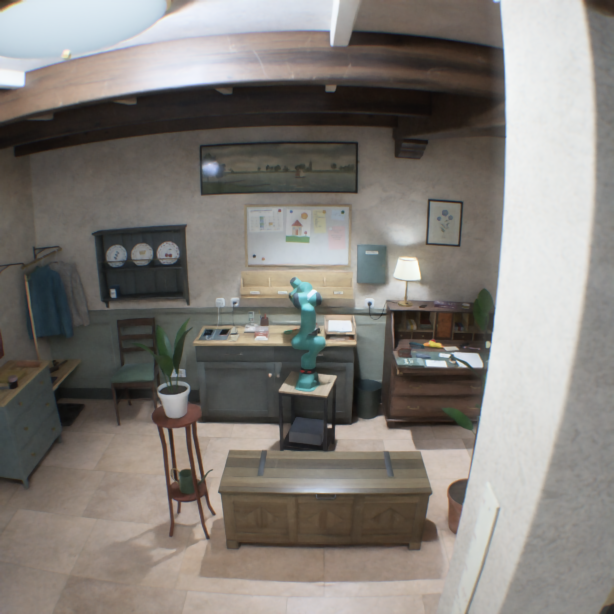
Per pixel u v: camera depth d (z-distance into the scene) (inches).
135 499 145.64
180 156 165.51
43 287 167.50
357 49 53.94
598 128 20.55
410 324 180.35
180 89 58.13
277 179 168.14
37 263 181.56
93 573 116.30
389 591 113.72
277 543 130.24
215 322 190.50
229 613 107.74
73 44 33.16
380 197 169.99
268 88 100.52
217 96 101.40
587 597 34.27
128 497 146.34
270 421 188.57
